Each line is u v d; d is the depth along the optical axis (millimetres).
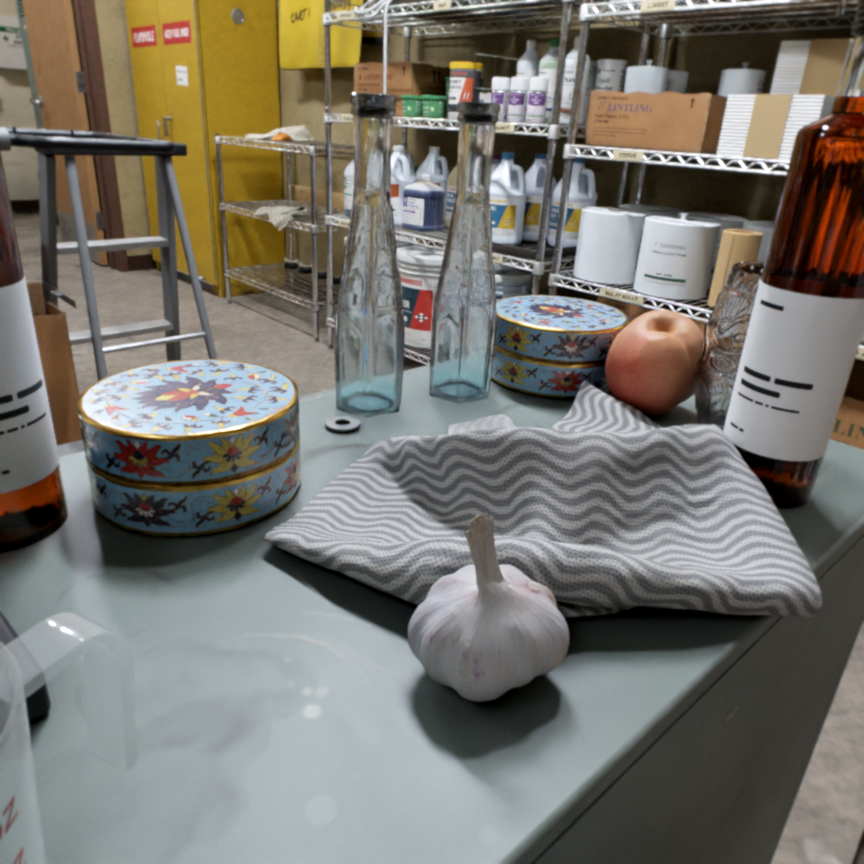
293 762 244
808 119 1589
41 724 254
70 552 351
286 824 223
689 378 520
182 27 3560
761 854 599
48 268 2071
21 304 323
